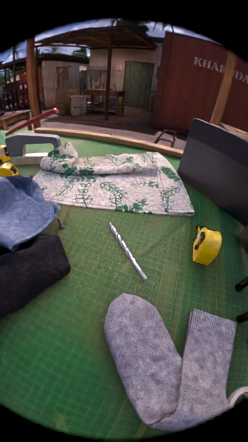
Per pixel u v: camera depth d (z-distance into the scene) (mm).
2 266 190
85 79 15796
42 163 379
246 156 254
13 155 398
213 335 158
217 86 2519
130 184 378
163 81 2877
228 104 2707
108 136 561
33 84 1818
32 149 508
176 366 136
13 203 255
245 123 2819
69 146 421
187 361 136
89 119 4036
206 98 2836
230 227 310
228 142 272
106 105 3756
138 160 470
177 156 523
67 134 600
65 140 571
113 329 163
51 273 200
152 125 3741
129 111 5429
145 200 340
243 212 305
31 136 363
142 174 414
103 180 381
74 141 563
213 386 109
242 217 311
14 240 200
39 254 210
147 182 390
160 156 486
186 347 152
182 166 398
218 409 79
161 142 3007
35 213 249
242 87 2257
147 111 5873
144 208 322
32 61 1517
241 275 232
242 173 276
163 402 105
